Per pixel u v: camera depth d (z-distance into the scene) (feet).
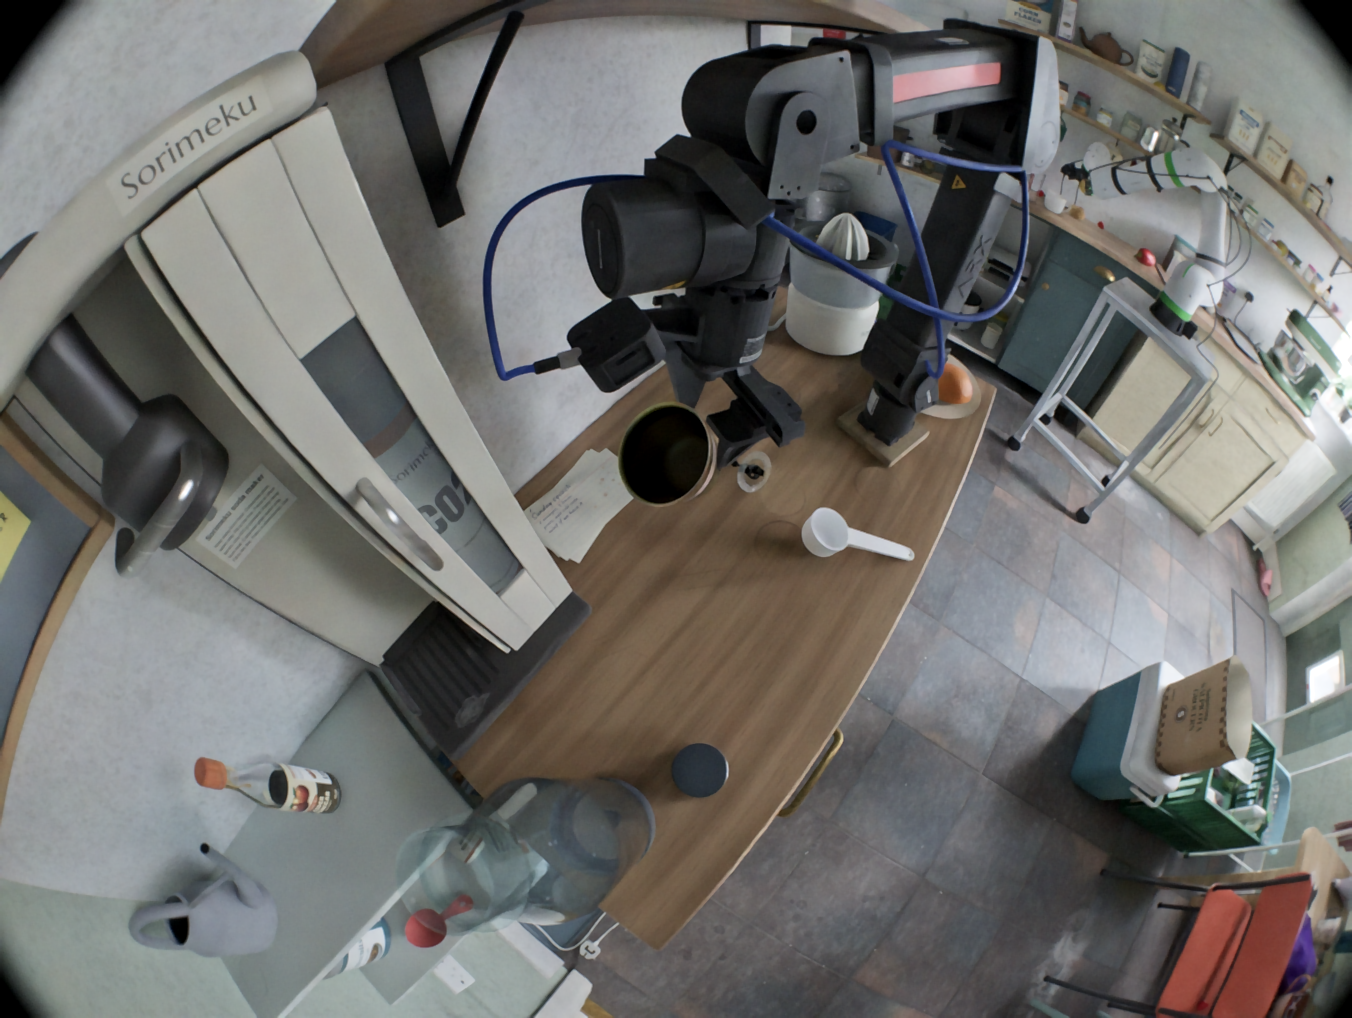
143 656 0.595
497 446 1.465
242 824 1.017
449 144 0.731
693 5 0.616
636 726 1.209
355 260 0.414
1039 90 0.478
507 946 2.545
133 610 0.552
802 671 1.265
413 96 0.569
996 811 3.187
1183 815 2.031
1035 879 2.726
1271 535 3.648
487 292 0.679
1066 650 3.907
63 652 0.352
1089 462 5.242
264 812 1.059
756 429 0.913
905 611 4.341
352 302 0.445
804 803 3.482
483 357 1.218
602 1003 2.545
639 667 1.298
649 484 1.321
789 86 0.448
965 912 2.715
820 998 2.475
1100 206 3.688
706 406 1.824
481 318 1.133
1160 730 2.326
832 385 1.868
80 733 0.386
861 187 6.274
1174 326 2.640
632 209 0.562
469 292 1.051
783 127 0.488
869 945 2.707
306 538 0.844
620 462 1.269
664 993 2.606
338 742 1.238
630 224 0.567
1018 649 3.996
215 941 0.530
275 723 1.088
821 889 3.055
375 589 1.104
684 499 1.190
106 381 0.242
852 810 3.405
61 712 0.331
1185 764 1.893
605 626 1.368
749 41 1.076
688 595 1.408
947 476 1.596
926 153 0.582
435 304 0.989
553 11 0.489
